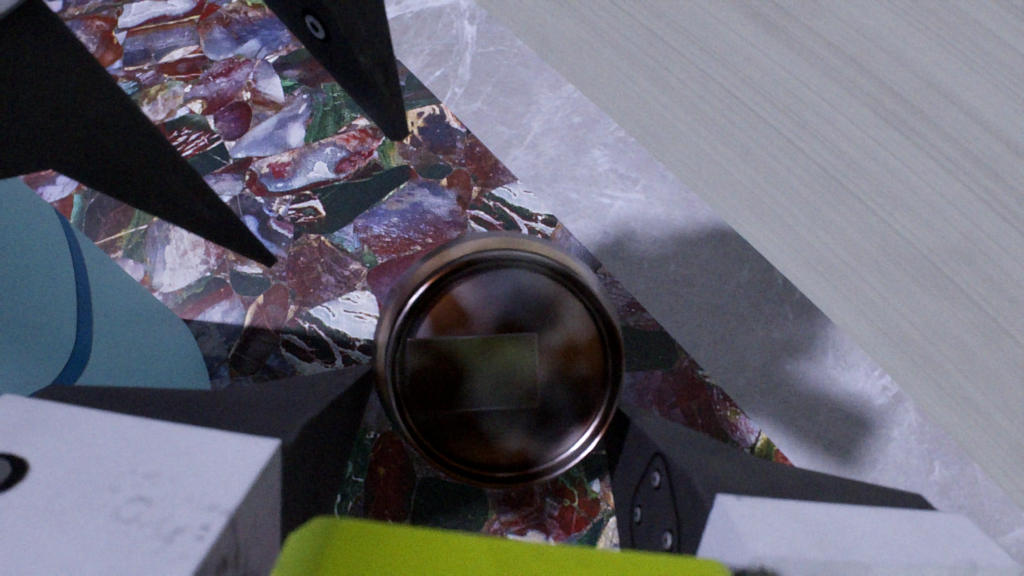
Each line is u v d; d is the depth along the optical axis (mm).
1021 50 395
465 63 365
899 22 463
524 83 358
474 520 246
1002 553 63
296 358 277
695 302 293
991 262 515
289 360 277
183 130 340
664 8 676
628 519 102
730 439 261
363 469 255
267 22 382
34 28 75
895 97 506
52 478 54
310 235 307
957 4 415
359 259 301
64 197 319
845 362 279
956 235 532
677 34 685
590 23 803
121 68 365
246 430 73
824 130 594
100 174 88
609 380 108
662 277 299
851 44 512
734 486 76
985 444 638
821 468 256
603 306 104
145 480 57
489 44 373
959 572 61
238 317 286
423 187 321
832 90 558
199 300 290
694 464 83
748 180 733
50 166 82
